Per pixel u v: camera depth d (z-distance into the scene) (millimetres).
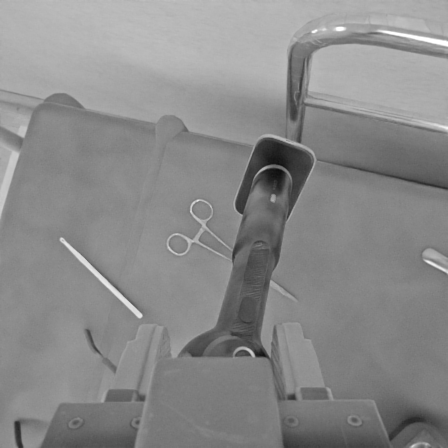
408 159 937
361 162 1039
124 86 942
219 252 586
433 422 535
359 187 576
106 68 867
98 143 622
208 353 190
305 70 435
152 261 595
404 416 539
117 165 616
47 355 596
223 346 189
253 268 240
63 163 625
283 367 166
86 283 601
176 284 588
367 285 561
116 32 705
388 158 963
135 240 599
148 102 1006
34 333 602
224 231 589
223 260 585
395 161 971
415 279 556
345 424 131
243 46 645
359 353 553
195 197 598
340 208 576
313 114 828
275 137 311
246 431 101
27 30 785
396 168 1016
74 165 623
